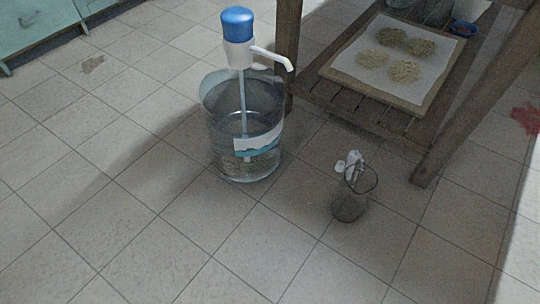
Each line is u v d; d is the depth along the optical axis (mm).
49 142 1269
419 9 1516
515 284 929
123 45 1680
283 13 982
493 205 1090
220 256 985
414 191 1126
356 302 902
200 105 1397
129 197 1114
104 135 1291
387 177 1163
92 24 1765
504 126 1318
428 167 1046
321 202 1100
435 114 1082
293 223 1053
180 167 1193
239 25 735
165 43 1689
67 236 1025
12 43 1446
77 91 1457
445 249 995
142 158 1219
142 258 981
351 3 1950
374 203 1097
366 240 1015
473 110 824
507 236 1021
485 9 1518
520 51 673
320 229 1039
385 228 1040
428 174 1067
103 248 1001
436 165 1020
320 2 1958
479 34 1385
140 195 1119
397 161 1208
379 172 1177
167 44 1683
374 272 953
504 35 1736
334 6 1927
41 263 972
